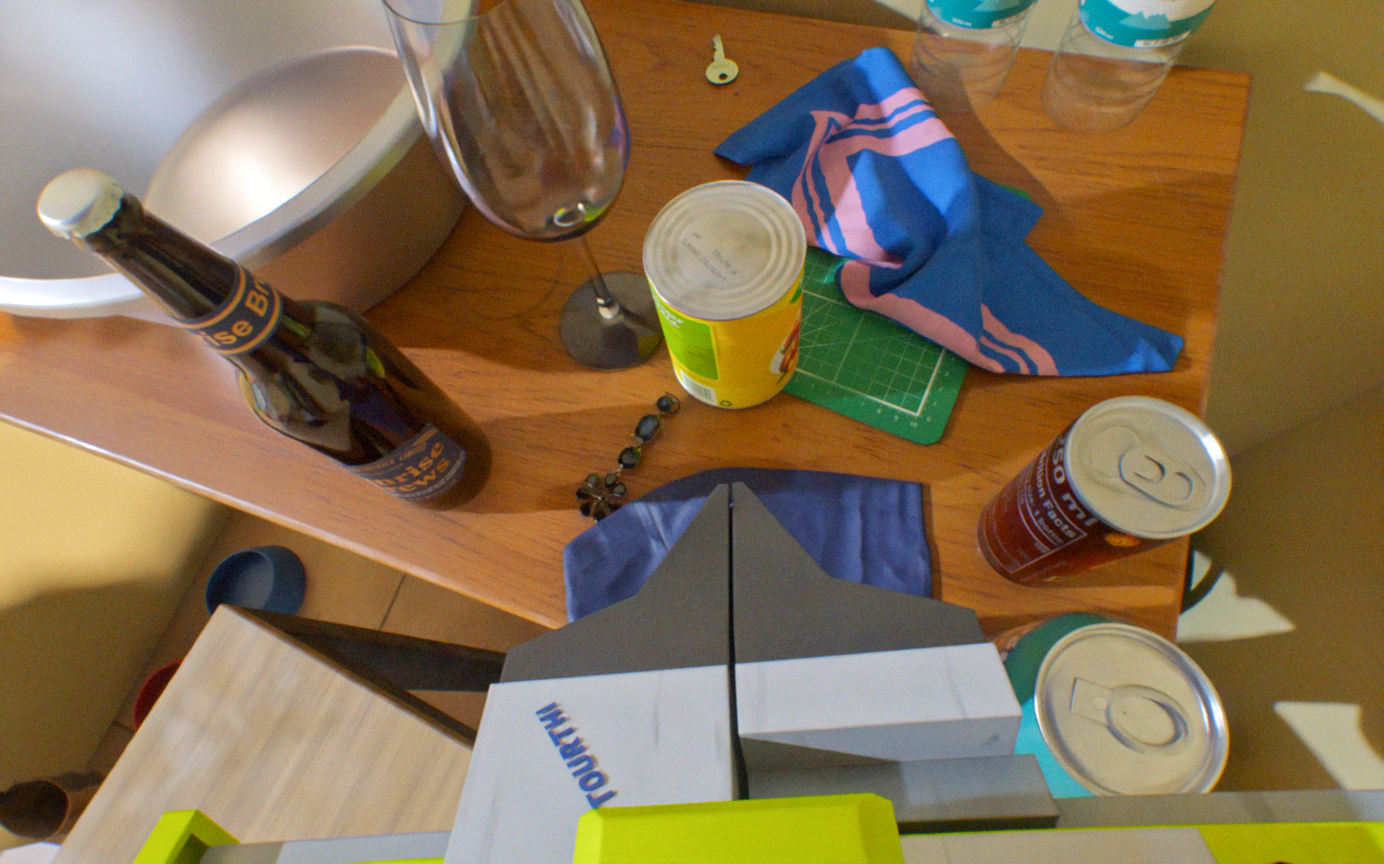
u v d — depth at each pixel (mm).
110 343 481
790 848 70
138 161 514
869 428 388
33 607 1030
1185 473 243
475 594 387
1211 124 425
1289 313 645
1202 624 861
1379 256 562
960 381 387
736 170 461
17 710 1052
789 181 429
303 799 390
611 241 455
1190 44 462
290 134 524
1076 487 244
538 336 437
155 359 472
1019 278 402
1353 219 539
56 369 480
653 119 486
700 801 88
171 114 527
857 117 448
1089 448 252
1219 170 413
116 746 1187
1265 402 775
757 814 74
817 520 372
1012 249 408
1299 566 725
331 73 541
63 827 986
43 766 1115
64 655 1093
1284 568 746
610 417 411
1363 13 418
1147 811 92
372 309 462
